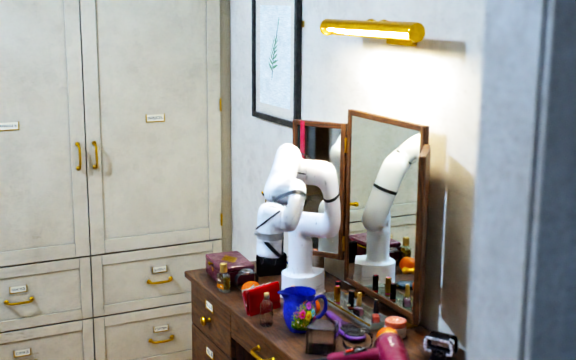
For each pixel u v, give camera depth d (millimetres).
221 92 3735
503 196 1240
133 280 3683
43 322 3525
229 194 3847
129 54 3487
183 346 3857
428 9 2429
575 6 1143
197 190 3744
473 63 2274
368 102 2757
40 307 3513
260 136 3523
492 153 1254
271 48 3324
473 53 2270
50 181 3434
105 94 3472
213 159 3745
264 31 3366
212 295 2828
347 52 2846
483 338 1310
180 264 3773
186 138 3673
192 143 3691
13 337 3478
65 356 3604
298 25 3105
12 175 3360
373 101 2730
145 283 3712
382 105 2685
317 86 3051
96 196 3529
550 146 1170
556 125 1168
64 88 3390
